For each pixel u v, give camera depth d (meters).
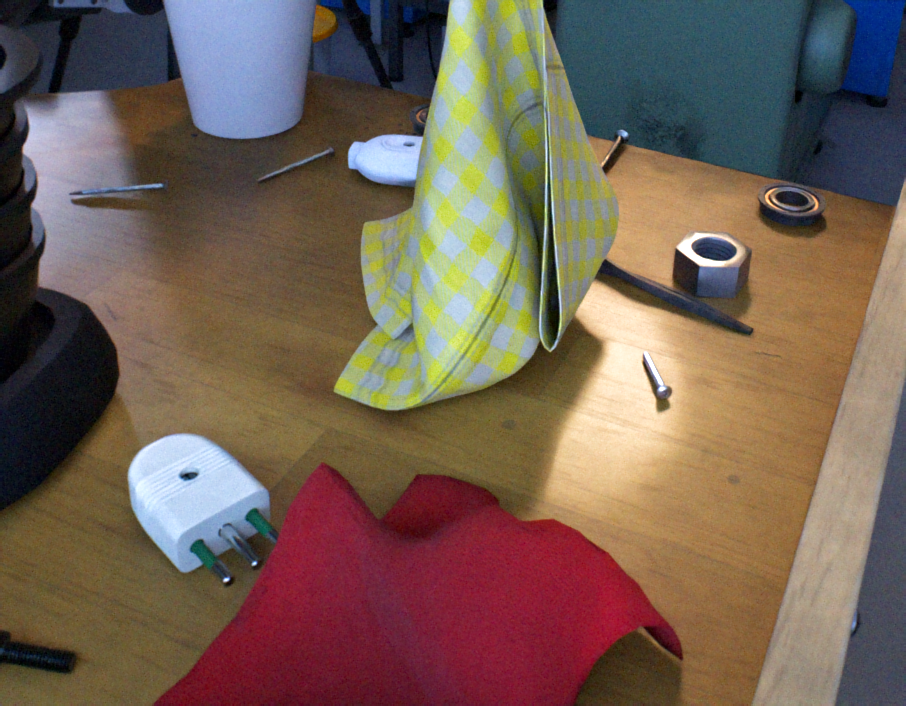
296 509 0.339
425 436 0.414
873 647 1.524
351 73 3.134
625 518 0.384
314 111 0.654
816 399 0.448
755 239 0.555
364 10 3.385
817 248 0.551
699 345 0.475
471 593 0.297
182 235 0.526
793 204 0.590
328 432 0.413
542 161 0.459
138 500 0.360
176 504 0.354
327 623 0.324
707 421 0.432
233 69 0.592
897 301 0.431
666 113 2.244
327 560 0.329
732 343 0.477
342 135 0.629
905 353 0.402
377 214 0.554
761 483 0.403
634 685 0.326
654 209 0.576
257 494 0.362
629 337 0.477
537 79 0.439
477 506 0.377
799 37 2.085
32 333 0.410
